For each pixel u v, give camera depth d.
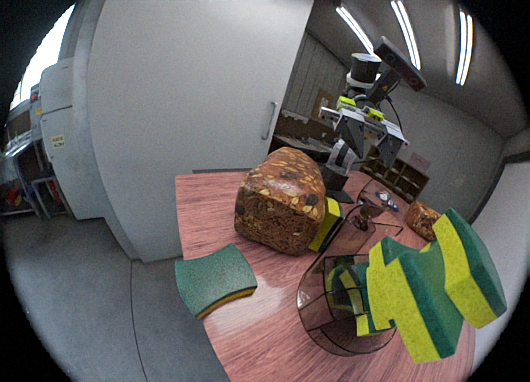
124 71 0.252
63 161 0.422
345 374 0.076
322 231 0.222
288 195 0.173
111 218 0.540
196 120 0.534
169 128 0.488
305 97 2.115
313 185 0.202
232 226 0.247
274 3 0.316
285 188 0.177
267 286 0.171
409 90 1.481
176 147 0.552
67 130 0.364
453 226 0.056
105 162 0.378
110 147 0.367
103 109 0.276
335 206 0.218
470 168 0.878
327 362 0.092
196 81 0.434
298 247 0.201
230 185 0.356
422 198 1.658
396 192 2.061
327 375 0.078
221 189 0.331
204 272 0.140
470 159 0.858
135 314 0.490
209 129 0.591
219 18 0.298
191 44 0.327
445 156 1.238
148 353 0.344
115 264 0.662
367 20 0.665
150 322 0.500
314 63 1.758
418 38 0.466
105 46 0.143
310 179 0.211
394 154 0.186
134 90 0.319
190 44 0.326
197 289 0.122
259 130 0.735
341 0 0.542
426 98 1.272
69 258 0.430
